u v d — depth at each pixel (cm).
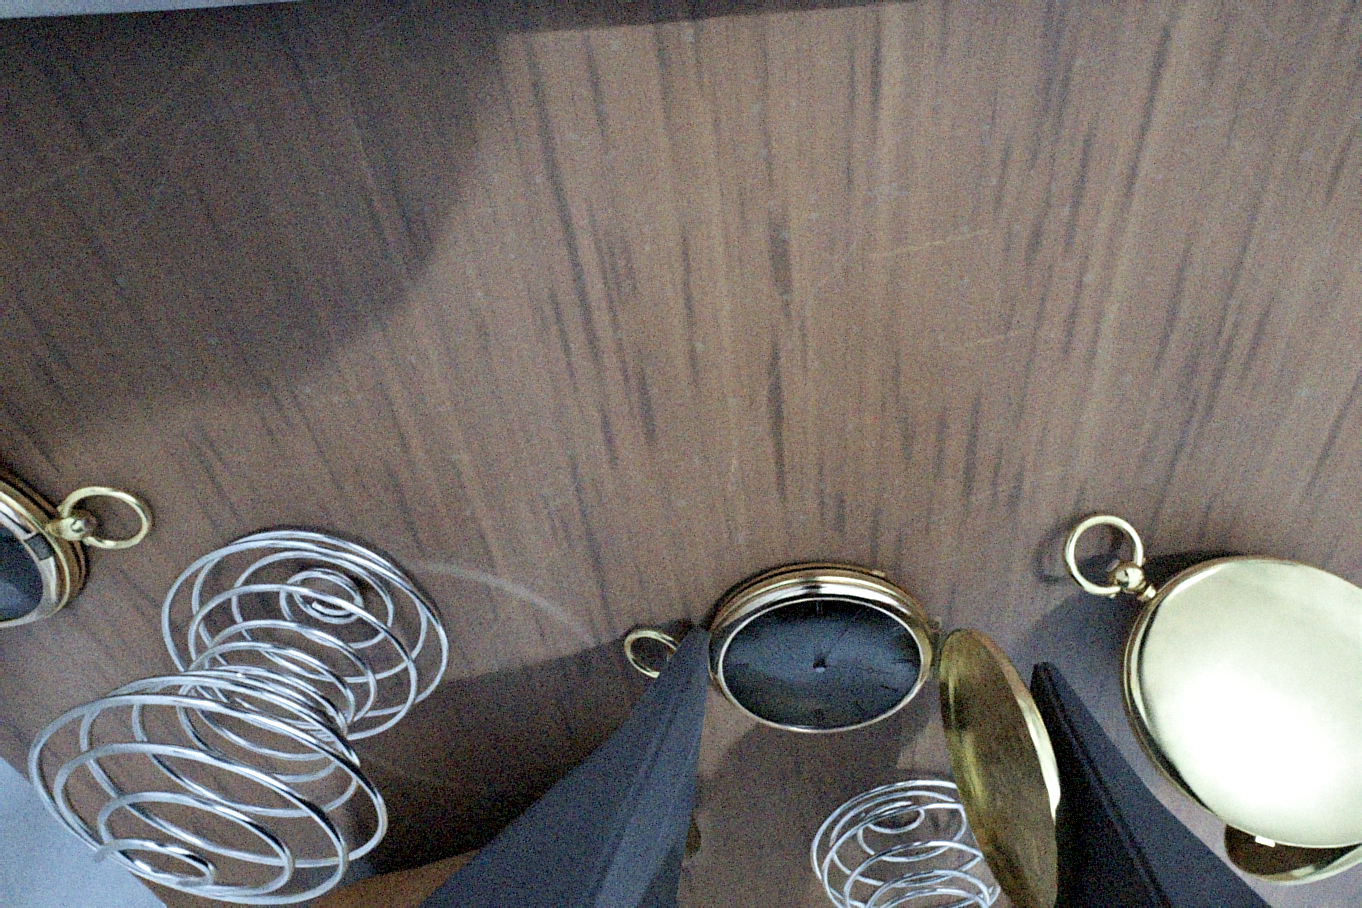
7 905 19.3
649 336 10.3
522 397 10.9
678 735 10.7
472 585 13.2
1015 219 9.1
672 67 8.4
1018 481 11.3
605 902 8.0
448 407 11.1
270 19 8.3
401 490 12.1
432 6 8.2
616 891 8.3
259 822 9.2
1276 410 10.4
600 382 10.7
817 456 11.2
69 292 10.4
